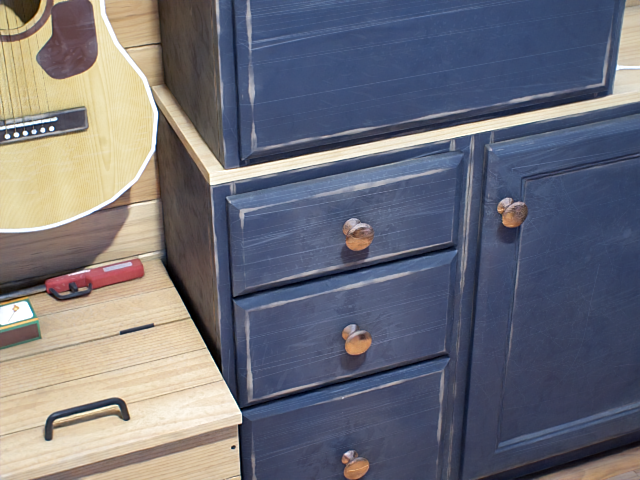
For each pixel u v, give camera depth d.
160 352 1.625
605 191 1.716
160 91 1.661
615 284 1.824
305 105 1.438
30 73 1.447
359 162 1.537
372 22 1.416
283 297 1.578
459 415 1.855
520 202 1.614
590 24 1.542
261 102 1.413
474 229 1.671
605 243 1.770
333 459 1.767
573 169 1.664
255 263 1.529
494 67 1.518
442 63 1.484
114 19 1.608
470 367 1.795
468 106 1.534
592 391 1.932
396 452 1.813
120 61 1.484
